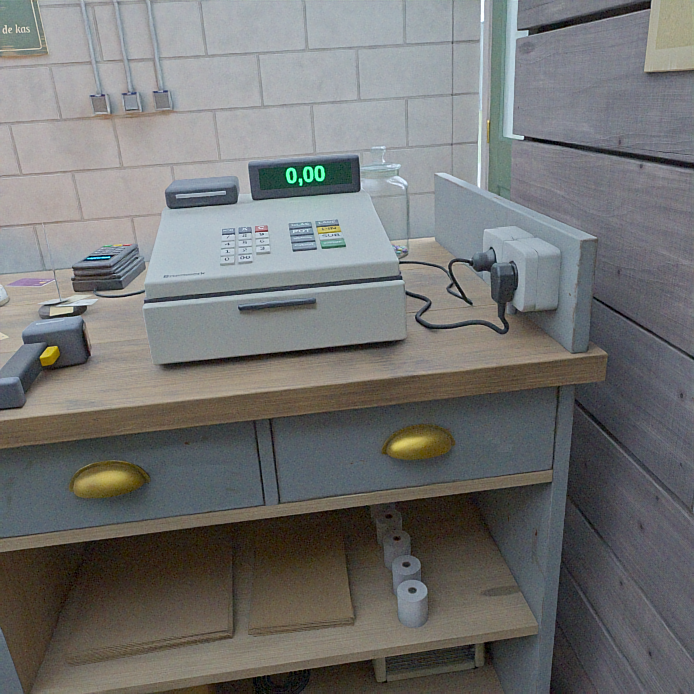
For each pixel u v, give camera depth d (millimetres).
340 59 2586
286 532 1280
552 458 916
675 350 816
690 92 733
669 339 822
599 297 991
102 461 823
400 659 1294
